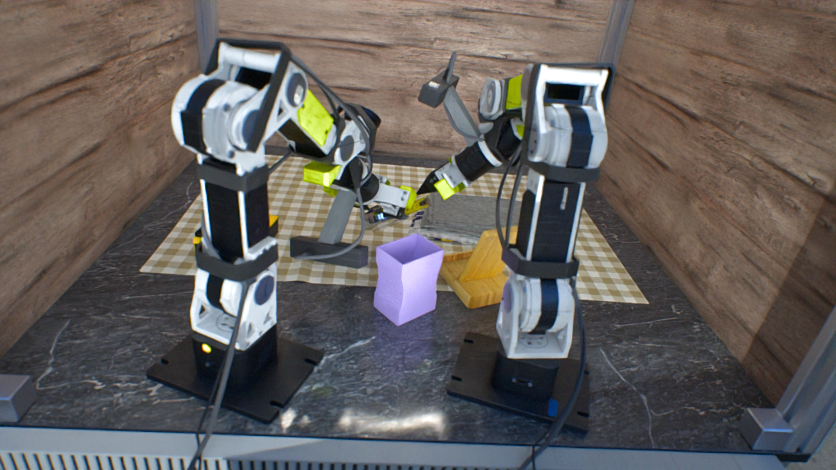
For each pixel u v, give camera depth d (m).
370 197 0.841
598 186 1.351
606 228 1.155
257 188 0.560
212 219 0.580
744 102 0.819
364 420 0.621
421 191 0.877
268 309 0.632
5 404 0.556
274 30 1.255
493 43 1.290
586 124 0.554
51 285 0.739
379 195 0.844
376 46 1.282
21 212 0.667
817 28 0.688
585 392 0.687
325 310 0.798
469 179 0.843
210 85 0.500
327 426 0.608
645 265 1.026
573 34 1.288
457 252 0.941
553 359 0.653
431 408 0.648
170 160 1.118
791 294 0.699
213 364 0.624
